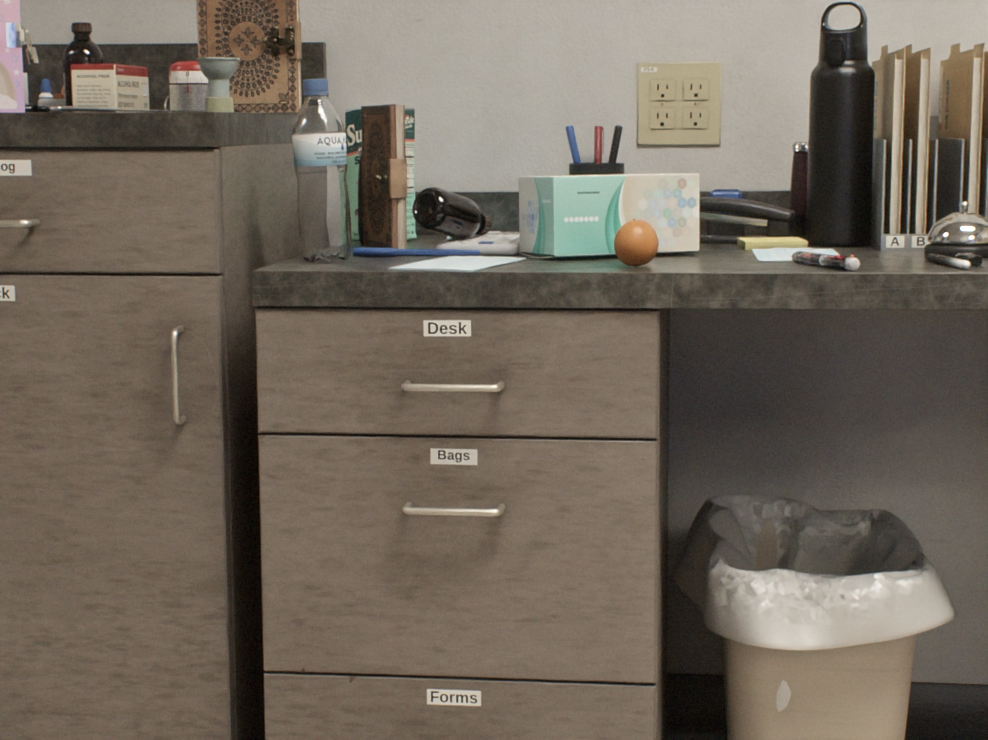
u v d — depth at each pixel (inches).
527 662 76.44
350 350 75.50
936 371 97.67
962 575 99.05
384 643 77.13
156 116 76.99
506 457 75.30
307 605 77.32
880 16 95.45
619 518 75.06
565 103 98.16
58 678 81.36
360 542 76.63
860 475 98.98
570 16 97.47
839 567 91.83
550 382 74.62
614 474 74.82
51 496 80.18
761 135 97.08
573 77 97.91
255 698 84.91
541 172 98.85
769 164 97.24
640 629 75.61
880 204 84.53
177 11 100.15
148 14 100.38
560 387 74.59
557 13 97.54
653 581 75.25
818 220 87.10
